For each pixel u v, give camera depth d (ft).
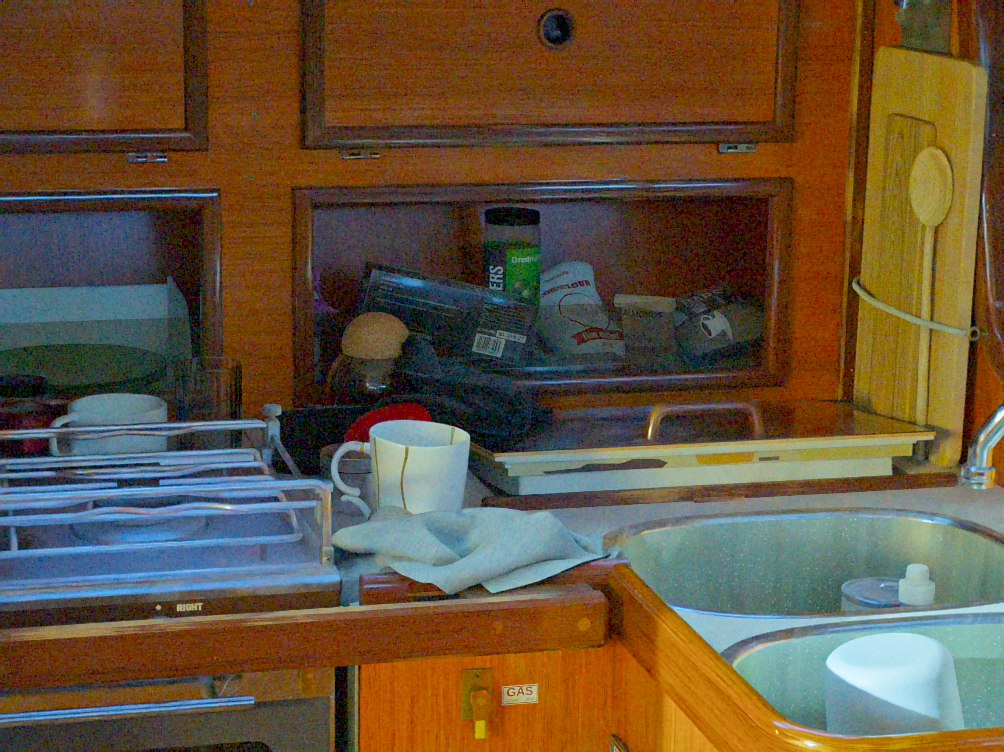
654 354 8.286
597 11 7.774
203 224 7.602
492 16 7.687
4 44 7.312
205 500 6.594
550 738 6.005
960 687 5.960
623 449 6.969
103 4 7.361
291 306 7.781
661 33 7.848
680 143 7.936
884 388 7.722
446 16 7.648
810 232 8.196
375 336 7.364
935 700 5.489
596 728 6.032
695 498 6.987
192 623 5.474
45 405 7.397
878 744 4.727
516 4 7.699
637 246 8.952
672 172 8.016
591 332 8.572
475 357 8.462
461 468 6.426
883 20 7.966
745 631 5.814
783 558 6.895
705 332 8.323
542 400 8.083
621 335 8.661
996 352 7.141
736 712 5.004
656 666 5.549
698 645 5.298
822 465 7.241
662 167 8.002
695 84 7.920
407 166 7.774
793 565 6.906
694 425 7.465
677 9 7.843
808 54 8.045
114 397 7.381
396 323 7.421
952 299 7.294
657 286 8.989
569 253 8.886
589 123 7.849
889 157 7.629
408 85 7.669
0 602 5.623
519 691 5.951
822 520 6.901
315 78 7.562
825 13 8.027
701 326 8.347
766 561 6.883
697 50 7.894
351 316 8.697
